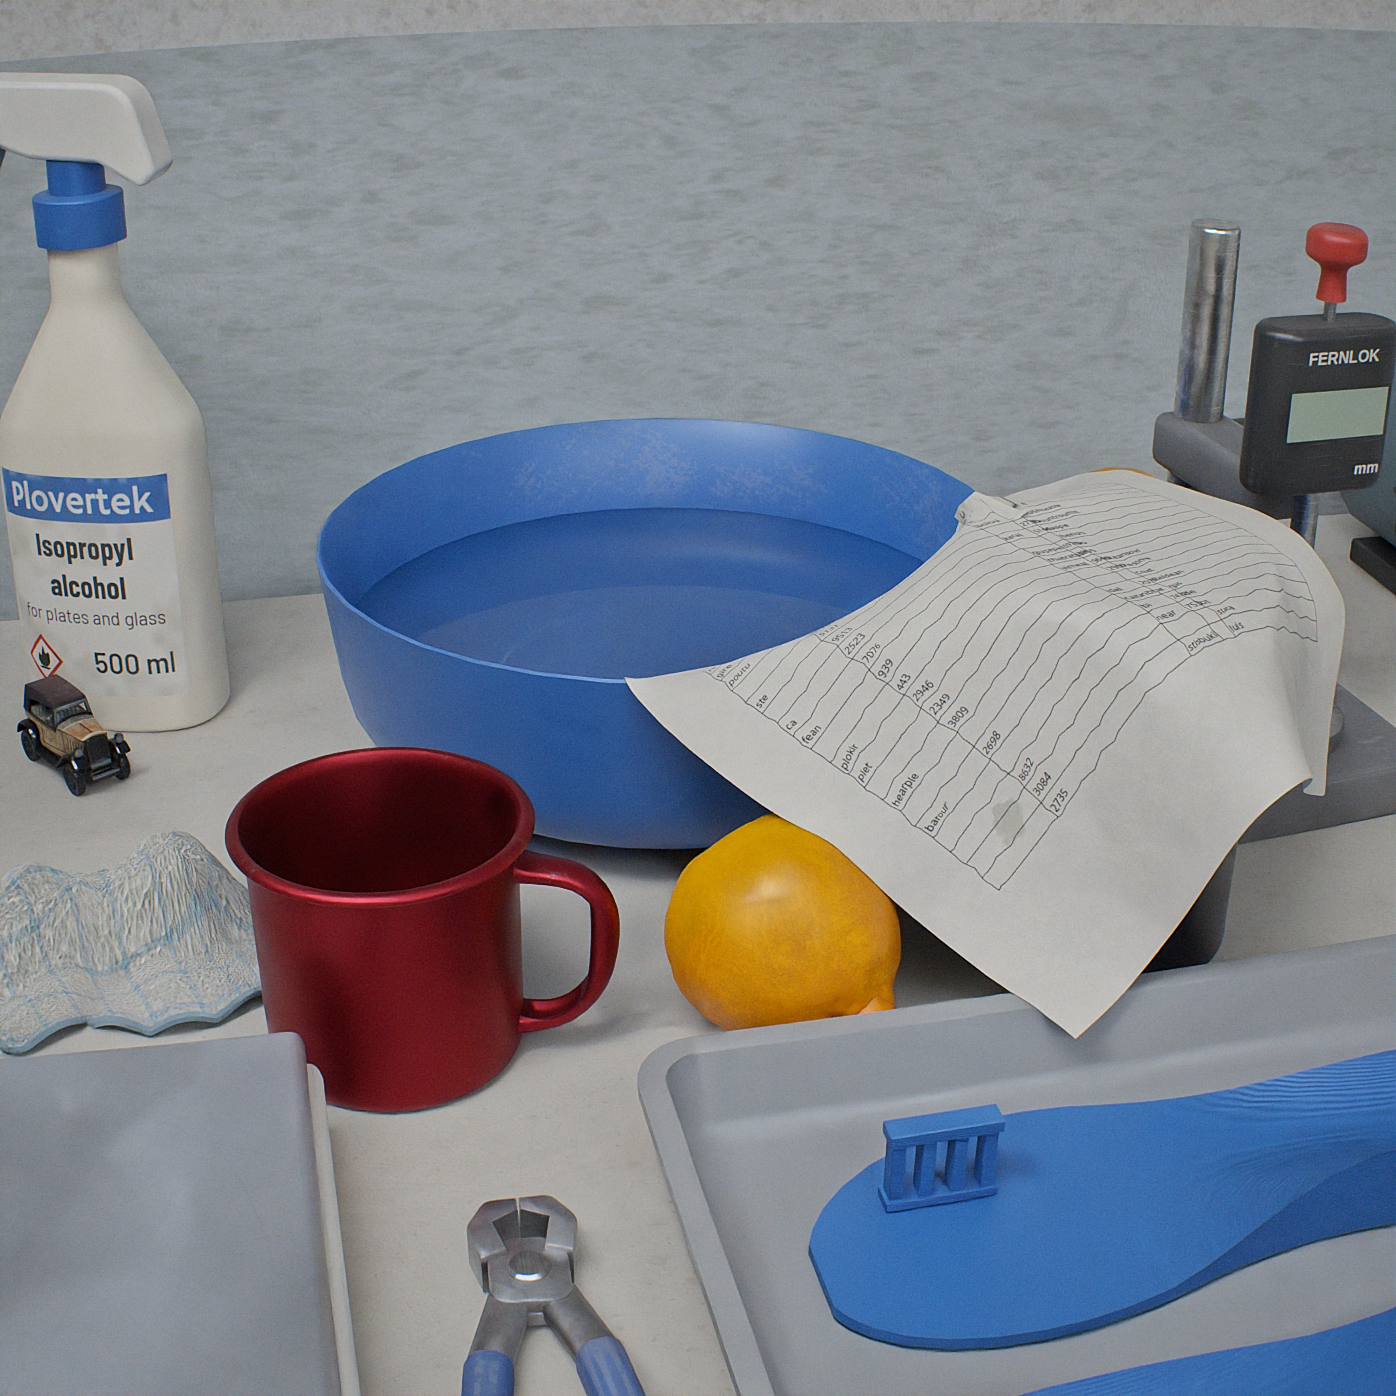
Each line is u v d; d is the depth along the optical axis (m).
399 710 0.683
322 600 0.912
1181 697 0.558
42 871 0.612
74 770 0.738
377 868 0.626
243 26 0.825
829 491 0.854
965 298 0.952
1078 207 0.945
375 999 0.555
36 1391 0.412
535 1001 0.606
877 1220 0.526
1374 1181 0.516
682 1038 0.564
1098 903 0.586
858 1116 0.573
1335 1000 0.603
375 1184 0.548
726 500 0.873
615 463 0.869
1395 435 0.906
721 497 0.874
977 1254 0.513
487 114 0.866
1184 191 0.953
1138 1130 0.558
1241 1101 0.565
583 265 0.905
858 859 0.588
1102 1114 0.565
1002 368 0.972
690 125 0.888
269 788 0.592
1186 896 0.566
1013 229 0.943
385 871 0.627
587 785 0.657
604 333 0.921
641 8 0.860
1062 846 0.588
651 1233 0.532
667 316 0.924
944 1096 0.579
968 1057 0.578
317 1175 0.490
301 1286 0.447
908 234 0.932
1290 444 0.688
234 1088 0.515
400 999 0.556
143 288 0.864
